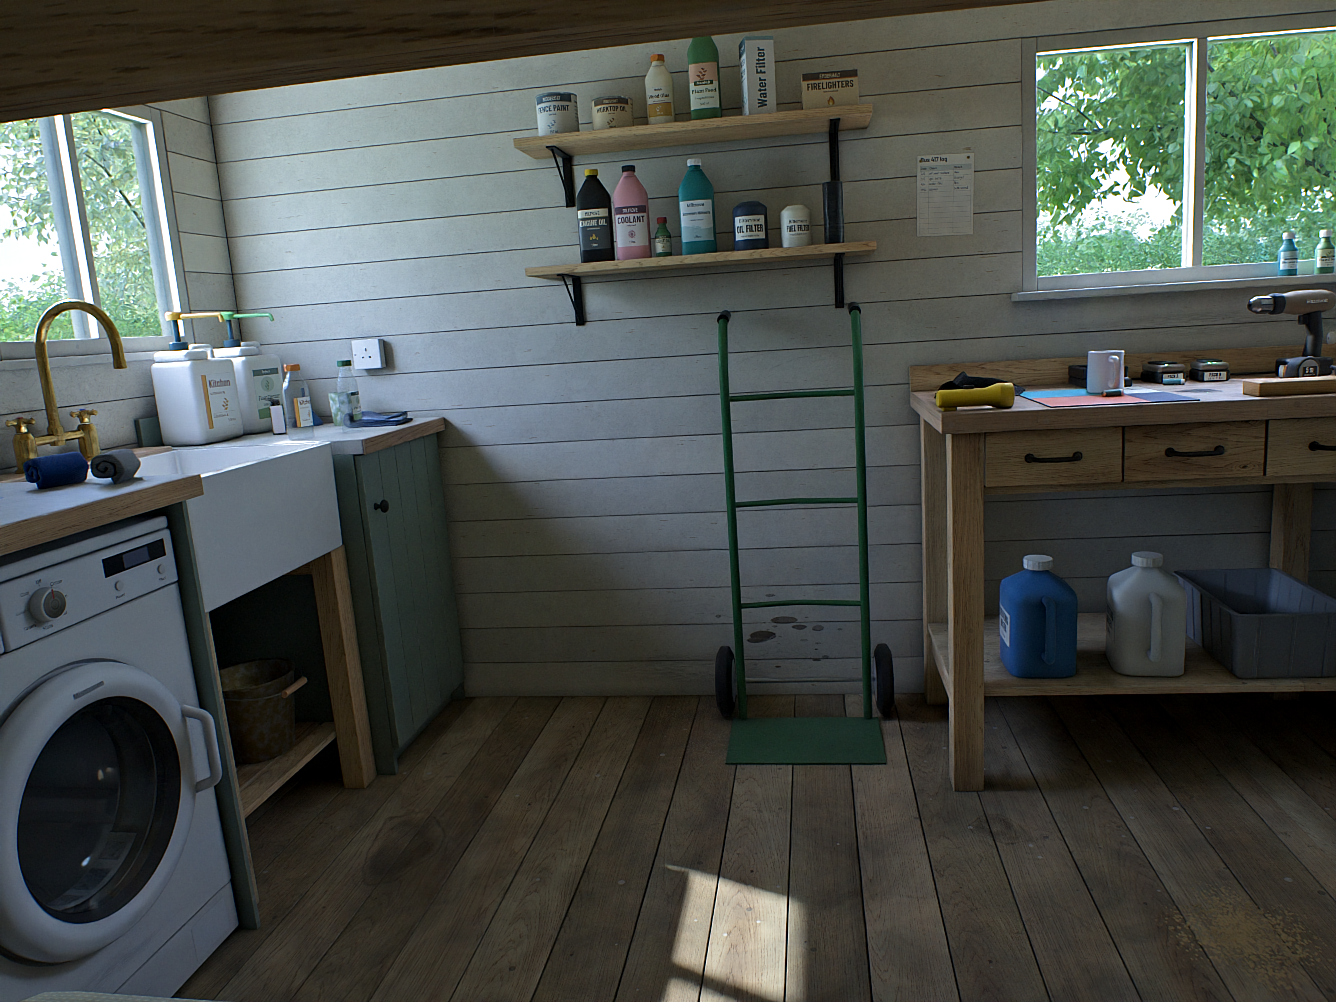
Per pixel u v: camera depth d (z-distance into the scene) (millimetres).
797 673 2778
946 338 2531
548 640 2866
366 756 2386
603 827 2116
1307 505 2405
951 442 2011
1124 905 1712
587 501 2761
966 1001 1503
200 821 1705
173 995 1634
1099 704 2576
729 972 1612
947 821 2043
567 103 2410
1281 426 1907
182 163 2561
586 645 2852
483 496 2803
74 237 2197
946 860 1897
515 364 2709
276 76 222
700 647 2803
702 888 1861
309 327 2773
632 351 2655
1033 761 2283
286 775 2135
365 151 2646
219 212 2721
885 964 1604
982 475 2015
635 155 2548
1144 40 2325
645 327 2637
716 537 2729
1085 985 1517
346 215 2691
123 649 1532
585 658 2861
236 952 1746
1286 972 1507
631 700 2832
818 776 2285
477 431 2765
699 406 2660
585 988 1595
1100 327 2471
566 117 2413
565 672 2880
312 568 2270
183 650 1680
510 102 2565
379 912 1847
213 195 2695
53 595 1362
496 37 207
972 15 2365
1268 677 2072
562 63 2526
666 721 2664
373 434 2355
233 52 215
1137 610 2108
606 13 202
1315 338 2263
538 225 2621
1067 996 1496
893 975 1576
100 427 2229
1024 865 1860
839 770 2308
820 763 2344
